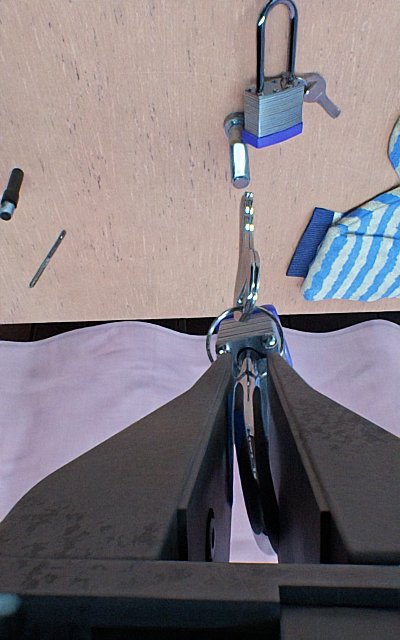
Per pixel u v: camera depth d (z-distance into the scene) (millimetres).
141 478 66
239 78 385
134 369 565
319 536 59
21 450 541
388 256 491
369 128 420
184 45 365
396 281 514
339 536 54
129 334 591
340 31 361
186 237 505
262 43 341
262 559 465
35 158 432
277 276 551
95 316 594
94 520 57
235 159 379
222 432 96
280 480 97
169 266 535
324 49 370
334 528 56
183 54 370
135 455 72
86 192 460
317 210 478
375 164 446
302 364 597
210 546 76
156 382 565
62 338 611
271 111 367
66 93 390
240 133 394
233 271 543
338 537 54
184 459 70
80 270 536
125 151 429
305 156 438
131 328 596
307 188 464
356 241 475
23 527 56
